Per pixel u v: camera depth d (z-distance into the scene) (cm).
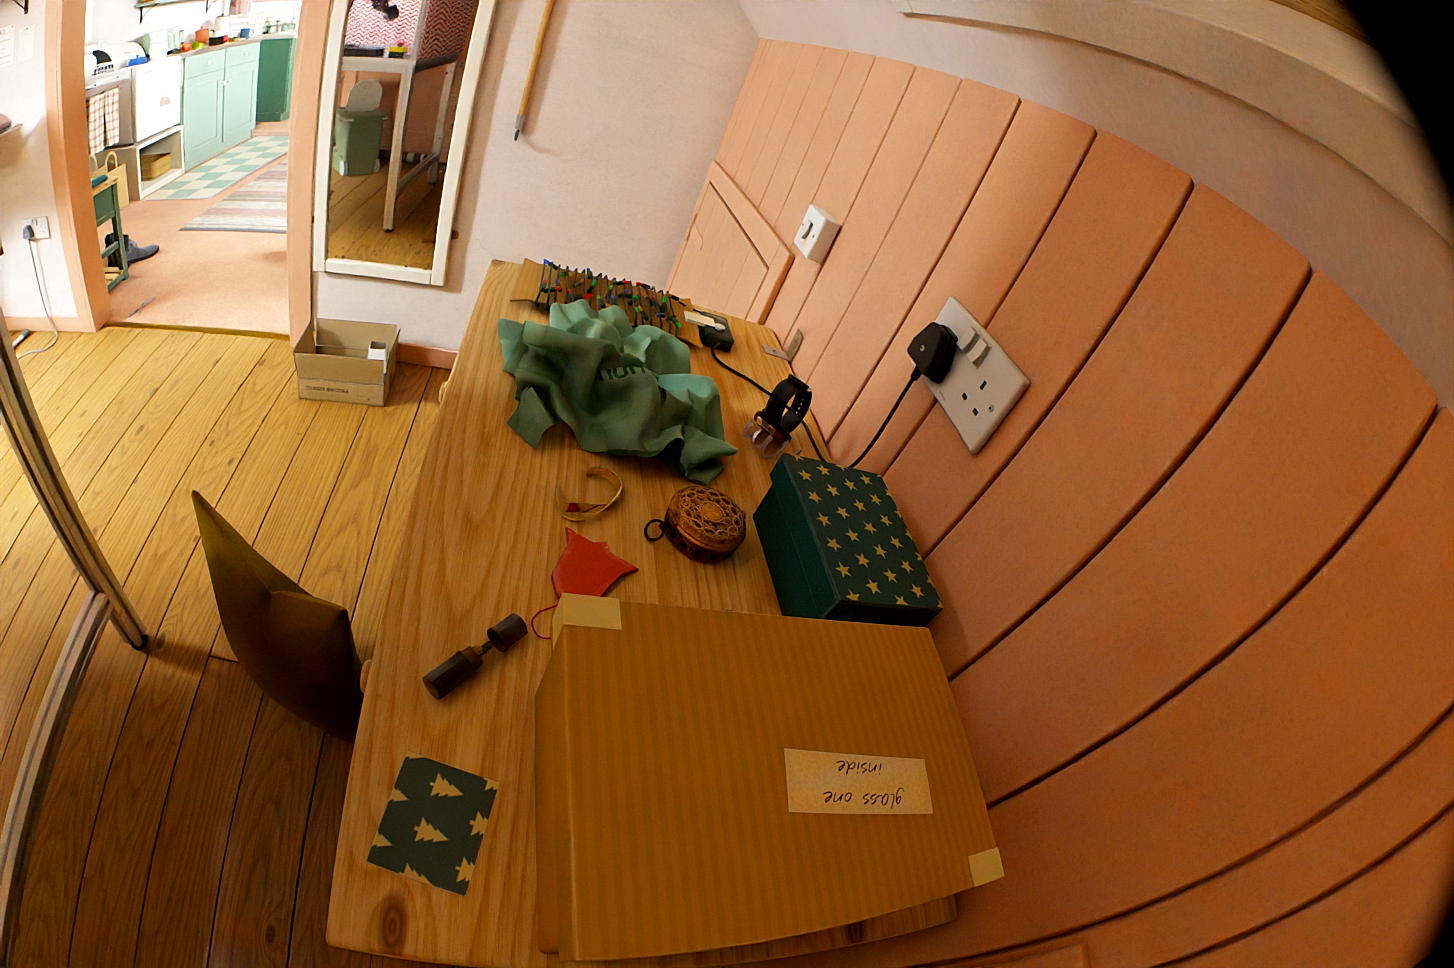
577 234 153.0
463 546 46.5
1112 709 27.4
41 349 148.3
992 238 42.0
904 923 33.9
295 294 161.4
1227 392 19.8
